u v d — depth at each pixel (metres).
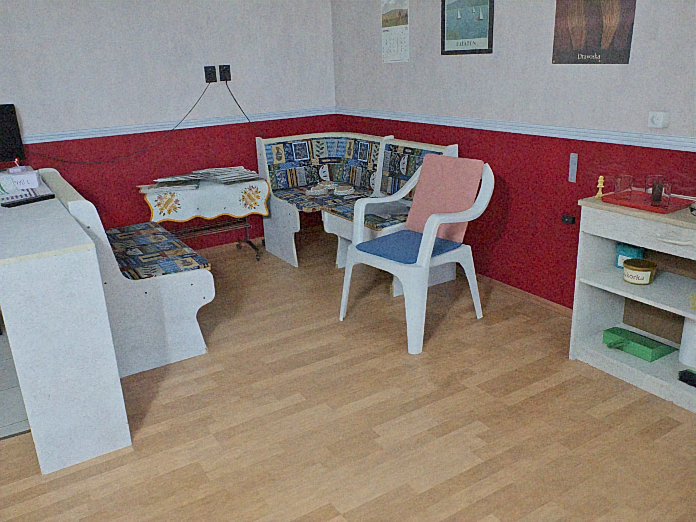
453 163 3.118
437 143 3.791
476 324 3.133
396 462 2.104
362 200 3.125
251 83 4.324
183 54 4.026
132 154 3.960
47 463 2.115
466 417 2.344
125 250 3.080
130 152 4.005
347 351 2.907
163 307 2.778
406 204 4.017
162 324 2.796
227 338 3.098
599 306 2.739
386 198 3.234
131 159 4.019
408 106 3.961
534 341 2.926
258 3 4.206
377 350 2.904
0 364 2.930
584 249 2.572
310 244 4.591
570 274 3.116
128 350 2.741
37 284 1.950
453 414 2.367
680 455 2.078
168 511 1.921
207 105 4.197
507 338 2.968
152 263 2.867
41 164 3.744
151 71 3.946
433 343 2.950
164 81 4.005
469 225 3.695
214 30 4.093
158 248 3.088
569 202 3.029
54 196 2.718
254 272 4.040
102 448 2.209
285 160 4.296
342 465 2.101
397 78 3.999
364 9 4.152
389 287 3.680
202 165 4.286
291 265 4.145
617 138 2.720
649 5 2.488
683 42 2.403
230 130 4.330
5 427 2.412
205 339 3.098
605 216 2.428
